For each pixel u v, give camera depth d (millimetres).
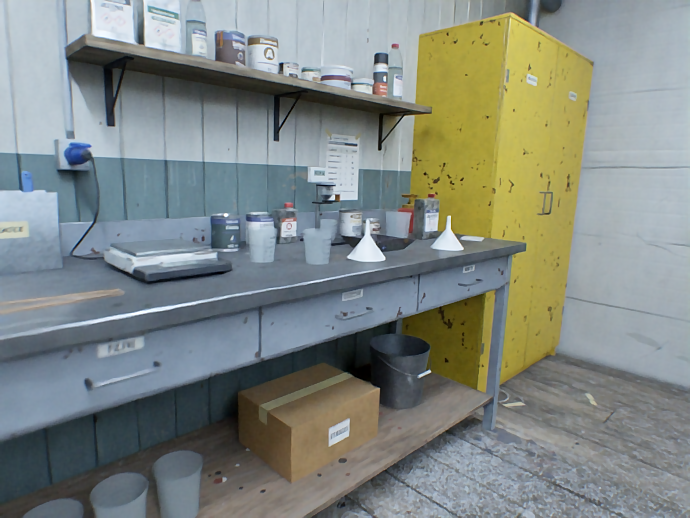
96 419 1515
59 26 1262
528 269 2541
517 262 2429
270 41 1569
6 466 1352
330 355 2257
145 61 1297
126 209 1483
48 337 758
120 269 1216
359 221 1980
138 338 906
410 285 1519
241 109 1713
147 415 1639
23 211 1125
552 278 2812
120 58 1265
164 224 1556
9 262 1121
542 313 2786
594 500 1693
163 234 1558
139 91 1452
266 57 1571
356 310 1349
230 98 1675
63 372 820
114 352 878
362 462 1590
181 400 1724
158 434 1680
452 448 1999
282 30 1784
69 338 780
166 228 1563
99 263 1284
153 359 935
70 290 993
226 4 1609
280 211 1719
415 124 2425
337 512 1596
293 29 1818
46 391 806
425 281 1576
